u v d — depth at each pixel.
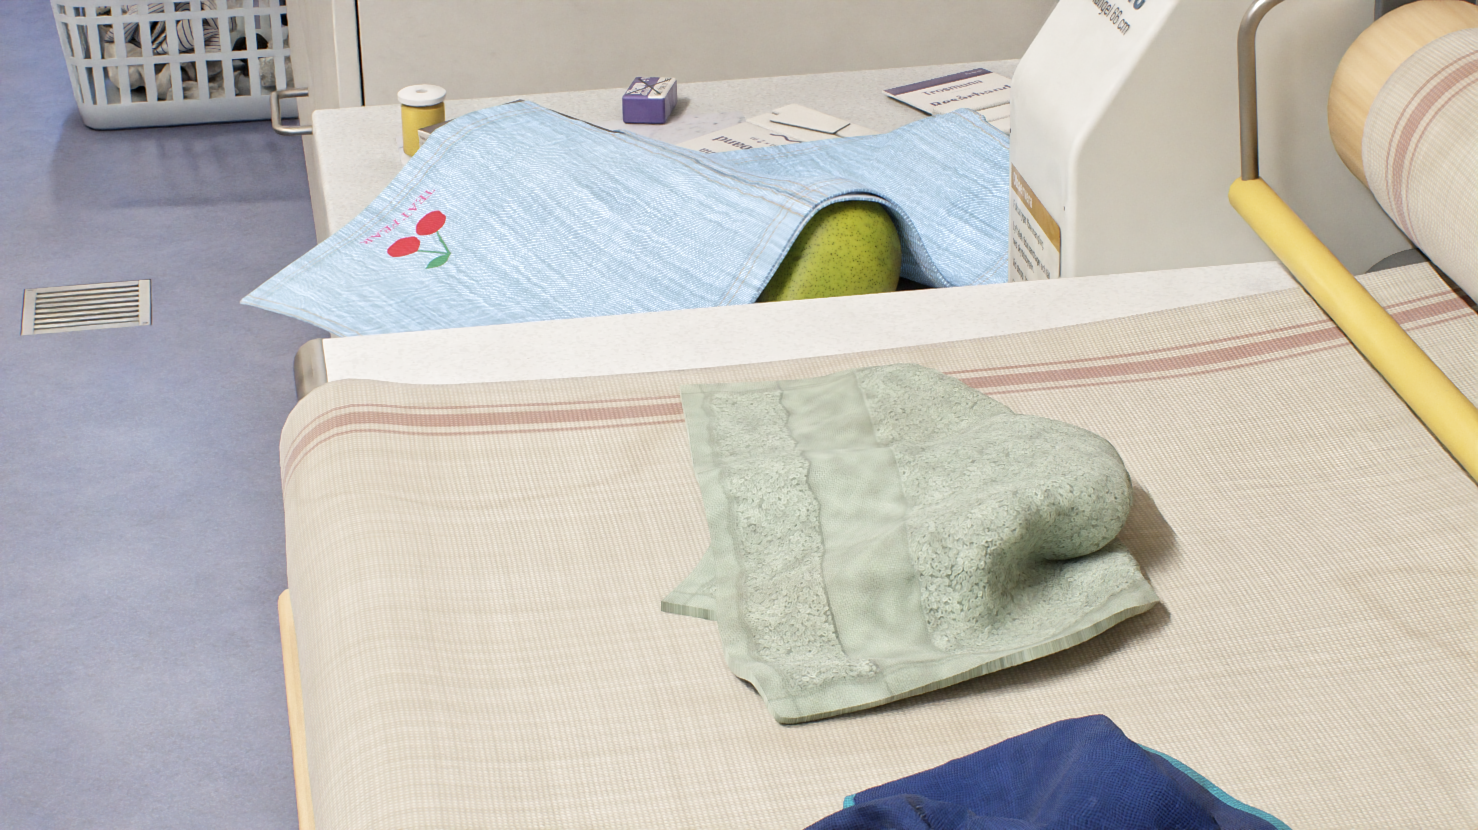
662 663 1.145
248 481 3.471
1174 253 1.476
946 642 1.143
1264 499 1.254
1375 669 1.128
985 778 1.023
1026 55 1.542
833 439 1.293
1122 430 1.315
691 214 1.701
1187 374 1.364
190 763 2.929
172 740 2.968
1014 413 1.278
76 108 4.620
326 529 1.246
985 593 1.149
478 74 2.585
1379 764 1.069
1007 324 1.422
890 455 1.222
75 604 3.219
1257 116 1.457
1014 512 1.160
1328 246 1.487
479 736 1.095
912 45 2.633
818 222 1.648
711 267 1.672
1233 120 1.455
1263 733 1.090
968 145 1.784
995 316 1.431
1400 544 1.200
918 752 1.085
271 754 2.940
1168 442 1.302
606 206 1.741
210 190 4.298
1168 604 1.173
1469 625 1.145
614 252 1.723
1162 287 1.457
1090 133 1.447
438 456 1.304
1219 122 1.455
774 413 1.328
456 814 1.046
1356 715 1.100
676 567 1.213
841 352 1.398
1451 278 1.336
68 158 4.426
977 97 2.003
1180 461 1.287
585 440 1.319
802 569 1.174
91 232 4.165
